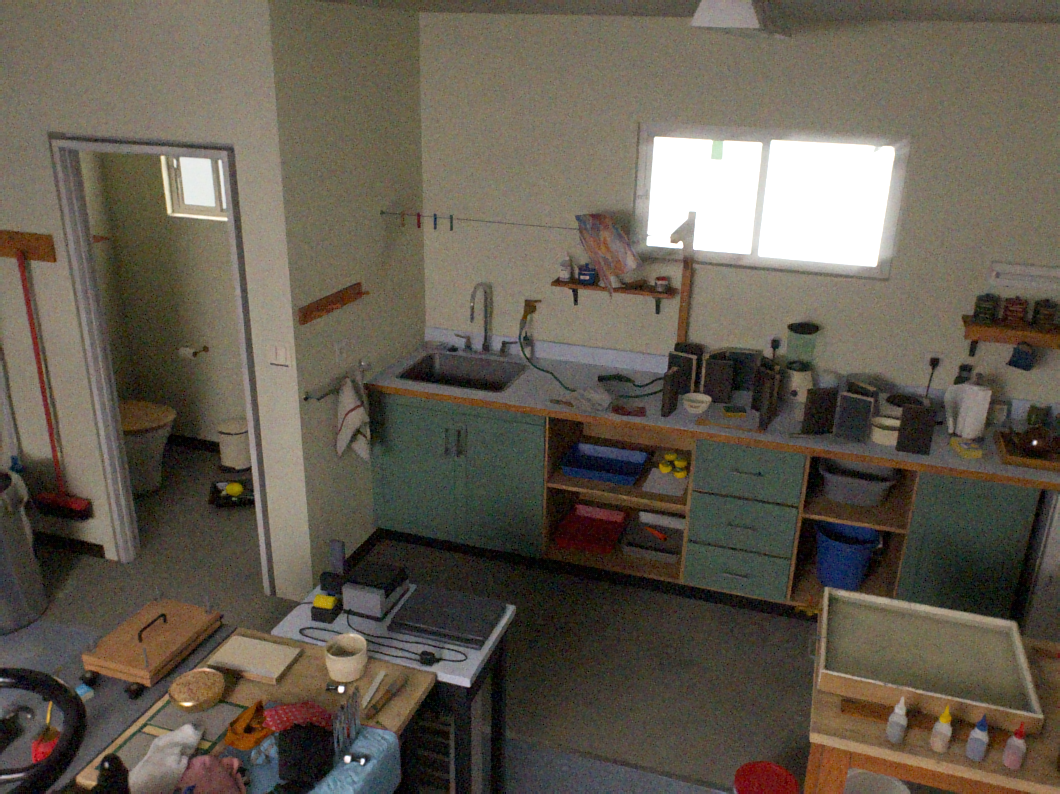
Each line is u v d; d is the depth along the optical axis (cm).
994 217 387.3
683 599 427.2
